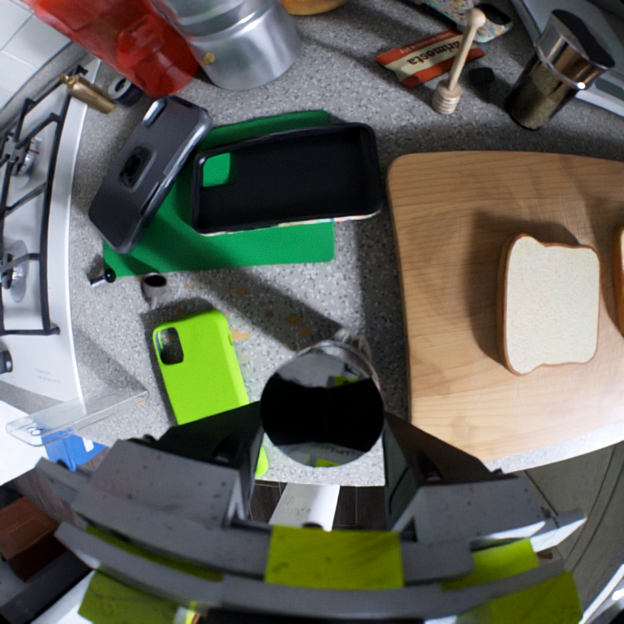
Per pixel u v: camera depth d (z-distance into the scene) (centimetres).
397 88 20.6
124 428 28.0
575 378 17.4
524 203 17.7
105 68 26.8
